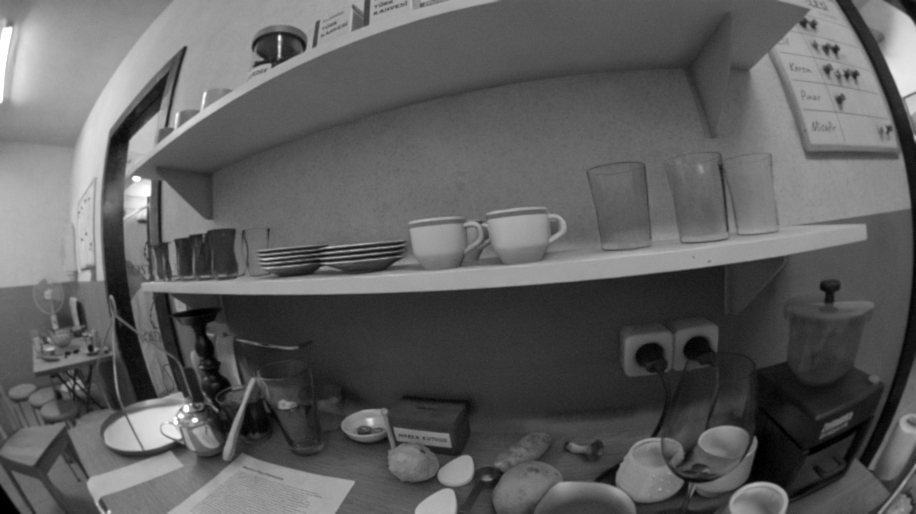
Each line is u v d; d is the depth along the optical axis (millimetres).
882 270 269
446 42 323
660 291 403
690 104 382
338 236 530
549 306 444
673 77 386
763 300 357
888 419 198
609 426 419
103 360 900
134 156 2552
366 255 360
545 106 438
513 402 458
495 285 290
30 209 1133
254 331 602
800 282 336
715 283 380
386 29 283
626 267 260
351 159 522
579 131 427
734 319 371
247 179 597
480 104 463
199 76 684
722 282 377
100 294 1063
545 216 308
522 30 307
